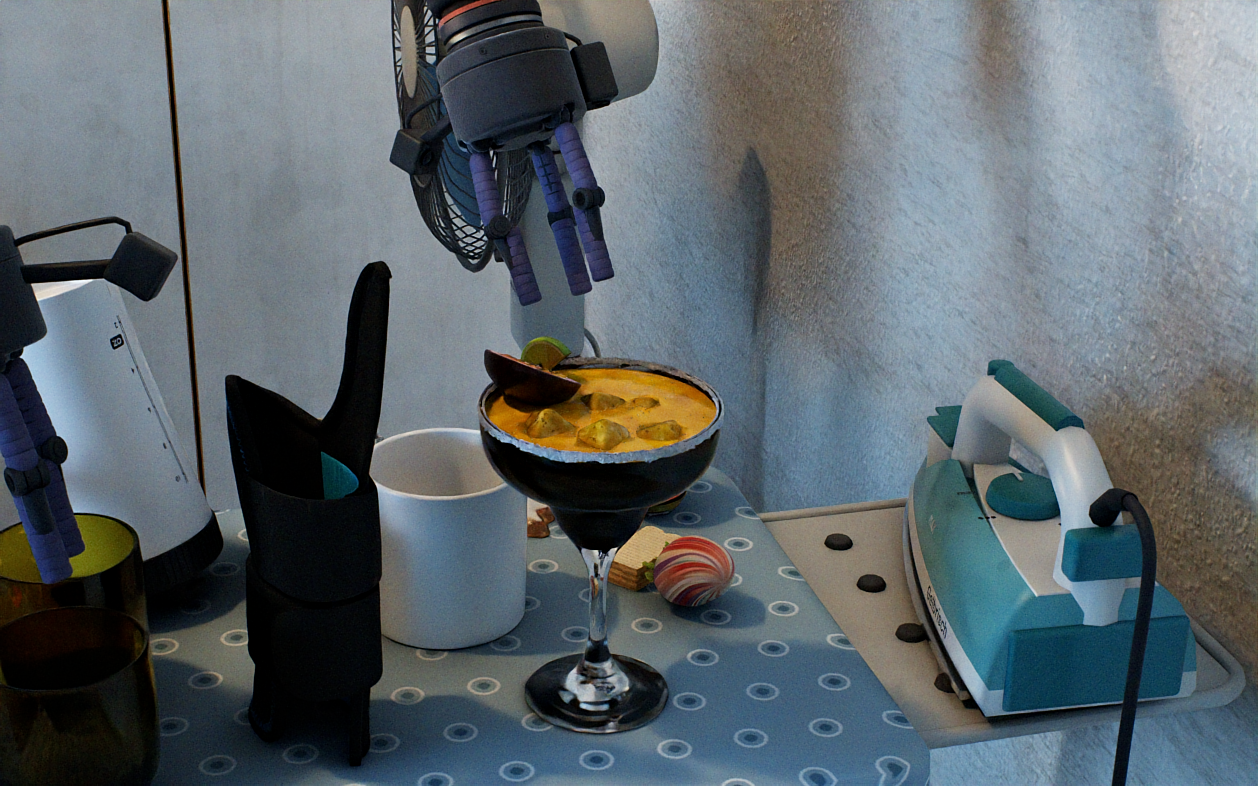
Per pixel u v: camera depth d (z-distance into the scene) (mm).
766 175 1892
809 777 949
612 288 2509
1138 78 1205
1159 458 1222
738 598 1110
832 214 1730
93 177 2423
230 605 1091
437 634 1046
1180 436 1196
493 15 1175
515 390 944
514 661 1042
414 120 1720
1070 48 1285
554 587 1117
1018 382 1079
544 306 1793
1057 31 1300
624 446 916
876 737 982
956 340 1500
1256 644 1135
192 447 2599
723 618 1089
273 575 914
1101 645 1005
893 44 1566
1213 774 1194
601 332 2586
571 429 931
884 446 1662
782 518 1251
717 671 1037
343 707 992
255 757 955
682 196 2170
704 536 1179
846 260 1708
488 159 1190
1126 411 1257
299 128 2469
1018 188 1376
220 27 2393
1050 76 1315
